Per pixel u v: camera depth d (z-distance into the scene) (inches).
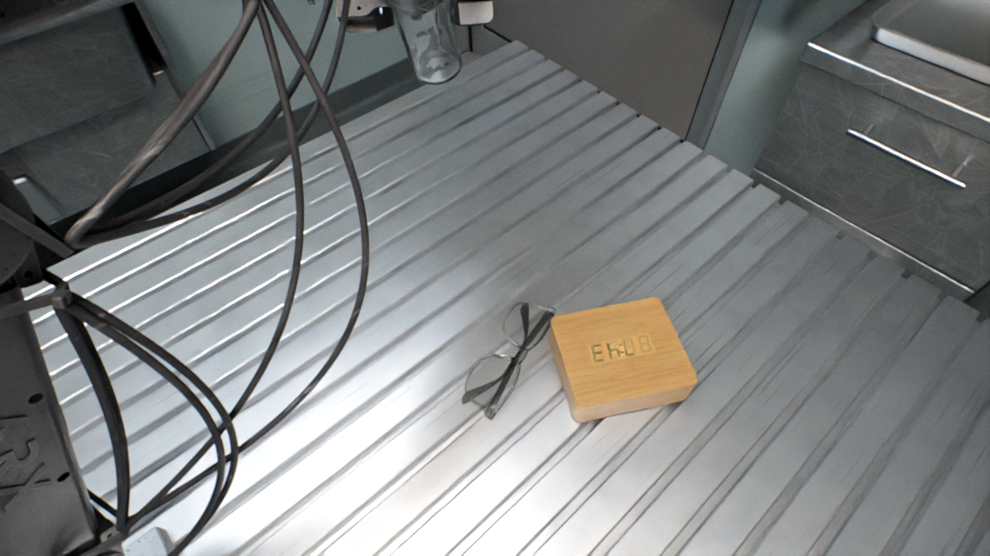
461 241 25.61
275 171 28.61
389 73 86.57
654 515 18.24
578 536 17.86
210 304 23.52
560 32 77.61
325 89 14.17
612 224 26.85
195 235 25.92
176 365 11.01
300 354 22.01
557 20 76.75
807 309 23.19
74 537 12.12
